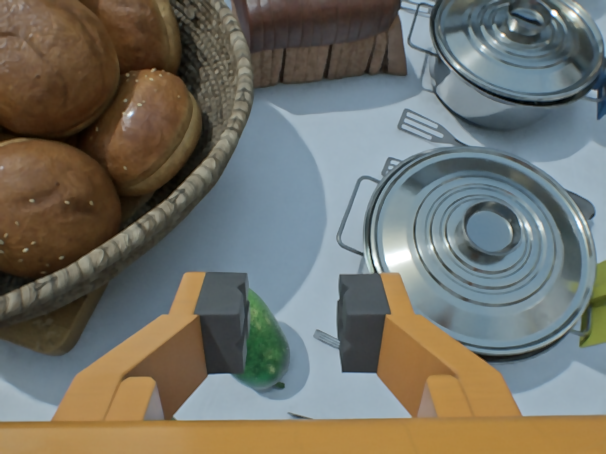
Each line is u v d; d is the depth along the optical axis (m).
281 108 0.459
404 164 0.365
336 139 0.448
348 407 0.342
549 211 0.334
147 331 0.081
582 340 0.345
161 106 0.311
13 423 0.055
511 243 0.311
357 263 0.393
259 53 0.413
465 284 0.309
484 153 0.364
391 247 0.329
